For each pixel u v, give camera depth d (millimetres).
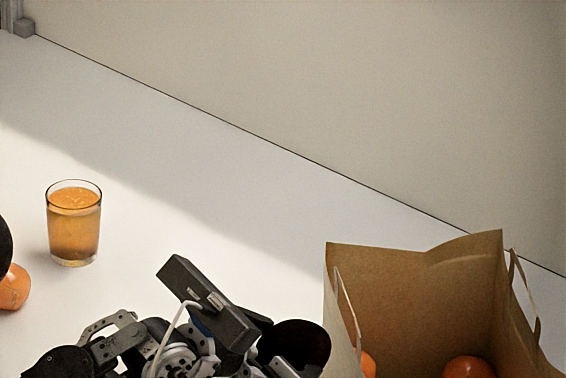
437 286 2051
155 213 2453
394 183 2488
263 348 1675
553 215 2307
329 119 2523
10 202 2469
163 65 2731
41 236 2395
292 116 2575
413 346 2107
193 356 1535
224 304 1528
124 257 2356
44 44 2895
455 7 2267
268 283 2311
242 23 2563
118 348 1516
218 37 2613
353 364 1826
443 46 2311
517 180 2324
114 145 2614
